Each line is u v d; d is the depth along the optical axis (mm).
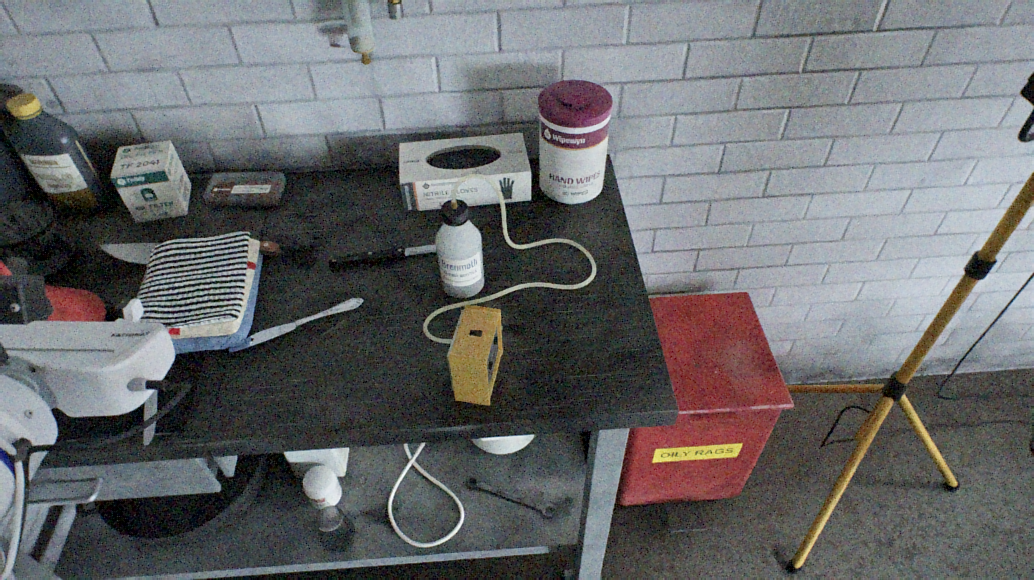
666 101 1295
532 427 963
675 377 1489
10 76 1172
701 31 1195
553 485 1631
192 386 995
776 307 1774
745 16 1180
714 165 1416
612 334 1051
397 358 1029
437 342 1048
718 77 1265
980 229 1610
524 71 1229
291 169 1353
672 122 1331
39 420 512
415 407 969
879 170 1456
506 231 1215
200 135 1282
